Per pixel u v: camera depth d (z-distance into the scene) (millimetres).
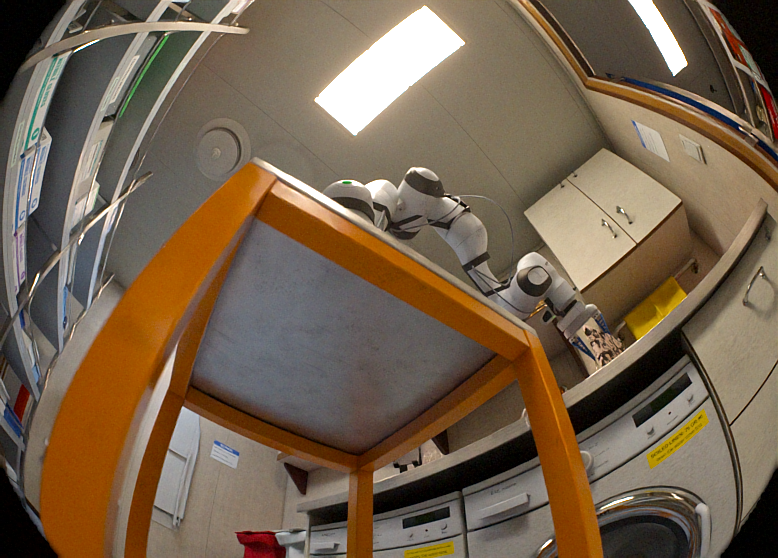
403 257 331
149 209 1679
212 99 1359
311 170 1624
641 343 536
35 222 654
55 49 140
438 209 954
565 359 1320
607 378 560
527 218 1632
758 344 277
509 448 684
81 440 66
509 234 1839
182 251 164
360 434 530
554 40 1069
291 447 509
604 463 488
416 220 957
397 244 340
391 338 403
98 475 63
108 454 73
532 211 1598
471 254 944
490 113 1458
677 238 975
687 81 1105
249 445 2188
